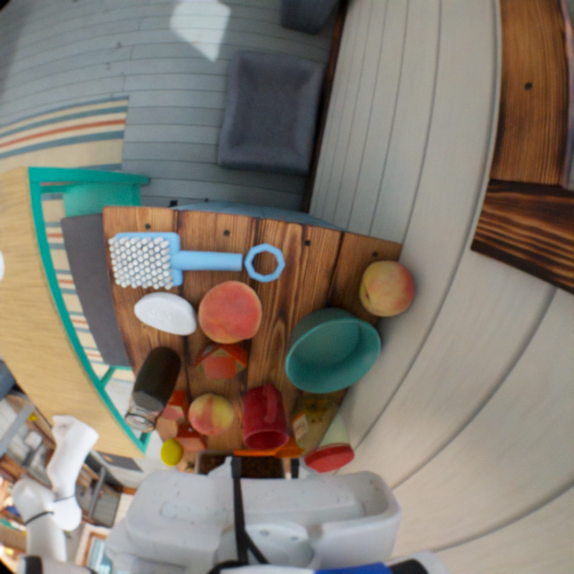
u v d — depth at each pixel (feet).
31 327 1.113
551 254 0.330
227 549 0.232
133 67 1.889
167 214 0.783
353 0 1.496
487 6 0.281
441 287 0.784
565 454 0.210
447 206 0.757
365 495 0.373
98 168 2.420
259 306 0.854
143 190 2.778
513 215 0.437
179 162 2.741
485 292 0.581
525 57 0.249
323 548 0.232
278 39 2.154
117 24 1.409
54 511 0.724
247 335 0.809
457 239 0.711
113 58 1.704
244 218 0.853
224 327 0.783
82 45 1.375
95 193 2.208
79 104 1.860
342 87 1.948
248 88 2.310
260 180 3.099
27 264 0.935
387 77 1.101
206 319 0.763
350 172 1.728
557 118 0.241
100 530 4.476
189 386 1.195
